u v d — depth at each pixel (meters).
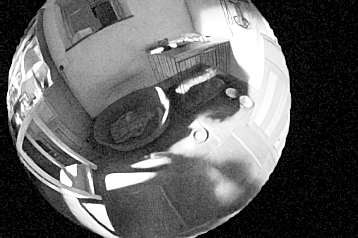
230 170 0.447
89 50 0.852
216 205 0.274
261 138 0.417
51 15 0.355
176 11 0.916
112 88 1.153
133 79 1.197
